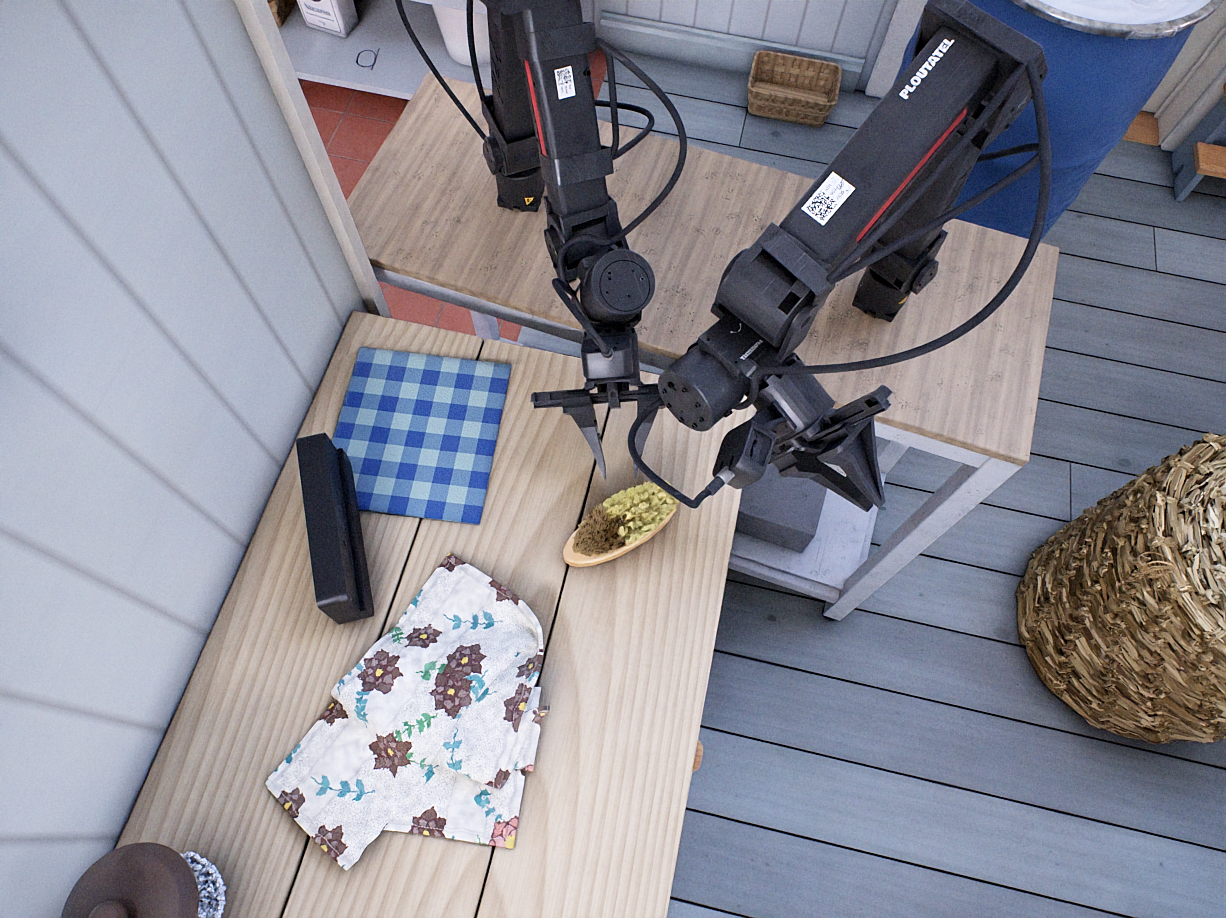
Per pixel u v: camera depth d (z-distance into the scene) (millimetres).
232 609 818
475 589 829
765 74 2257
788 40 2194
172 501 705
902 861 1472
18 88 472
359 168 2104
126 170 569
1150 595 1254
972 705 1587
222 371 738
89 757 669
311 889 718
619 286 755
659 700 795
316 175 812
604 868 732
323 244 874
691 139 2183
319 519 773
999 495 1776
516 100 848
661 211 1058
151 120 582
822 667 1608
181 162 623
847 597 1497
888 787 1520
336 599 744
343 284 942
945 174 732
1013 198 1636
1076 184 1647
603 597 836
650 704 793
